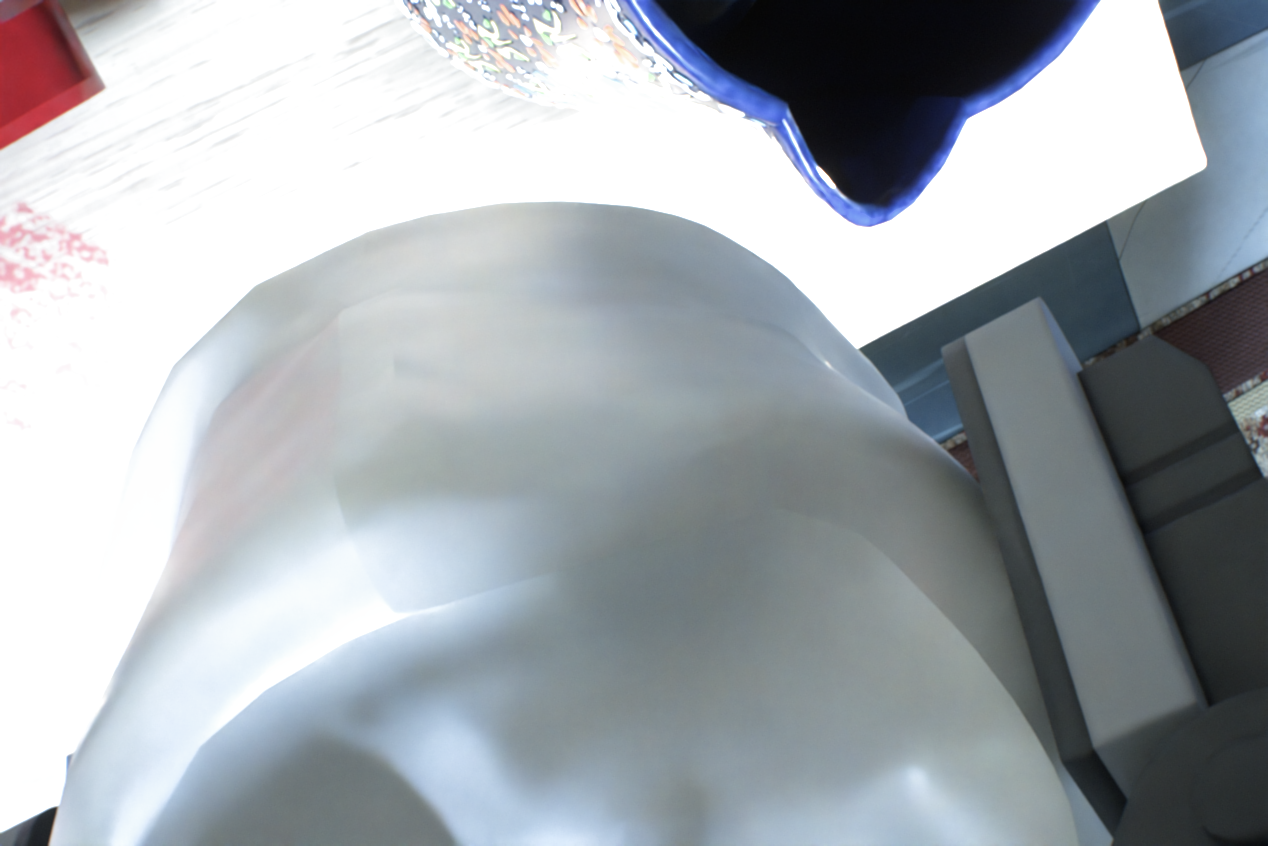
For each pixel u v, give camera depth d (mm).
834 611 103
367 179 457
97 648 467
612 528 93
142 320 449
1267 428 1475
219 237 450
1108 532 84
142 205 442
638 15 274
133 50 432
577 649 98
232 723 94
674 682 102
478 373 106
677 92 302
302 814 99
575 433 94
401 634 92
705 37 464
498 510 90
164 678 95
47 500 454
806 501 101
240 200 449
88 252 441
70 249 439
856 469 103
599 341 112
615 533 93
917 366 1363
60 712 469
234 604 93
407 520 90
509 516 90
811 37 403
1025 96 507
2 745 466
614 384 101
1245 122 1396
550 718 101
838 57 374
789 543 102
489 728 101
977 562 102
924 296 513
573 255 140
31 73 387
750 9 464
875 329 511
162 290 449
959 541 102
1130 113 518
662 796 105
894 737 104
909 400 1368
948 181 506
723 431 98
